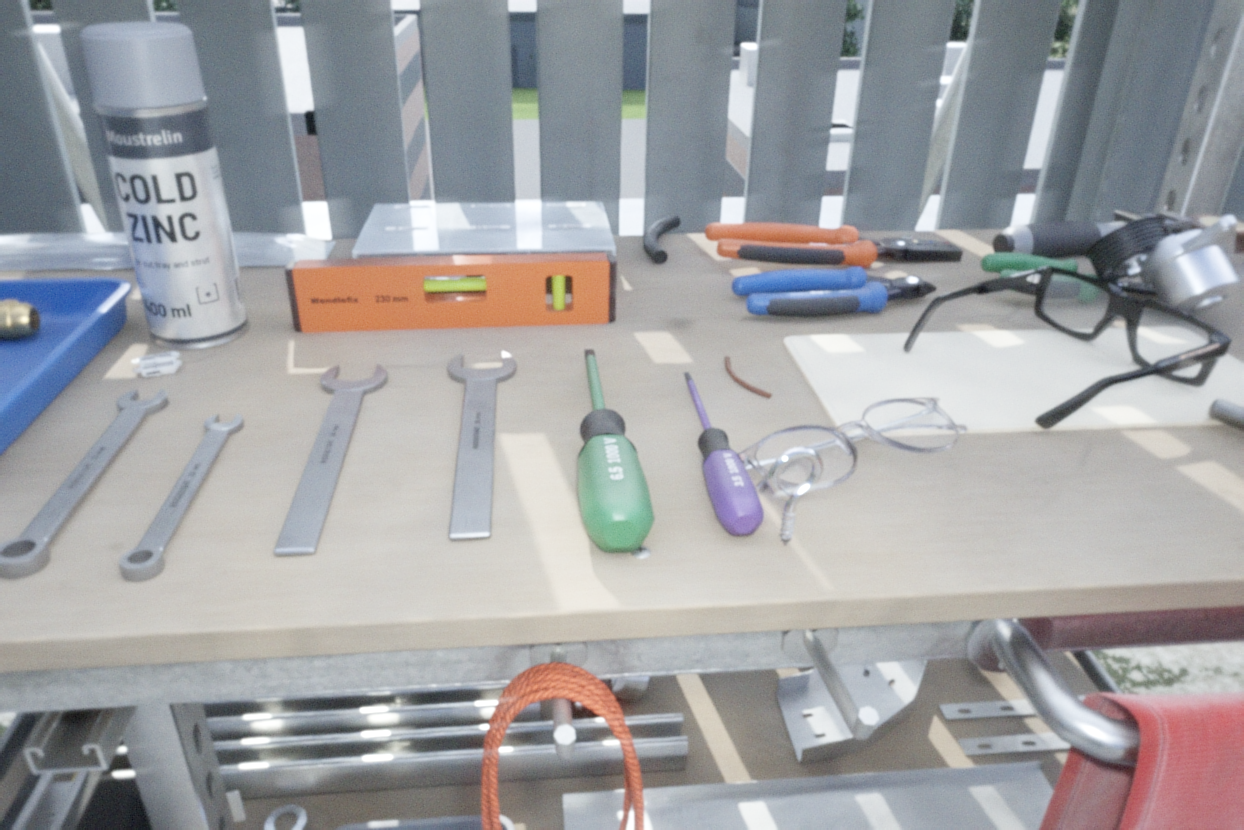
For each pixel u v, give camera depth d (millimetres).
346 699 1012
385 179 1029
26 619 387
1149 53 952
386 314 656
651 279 763
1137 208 1032
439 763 927
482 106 1002
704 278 767
